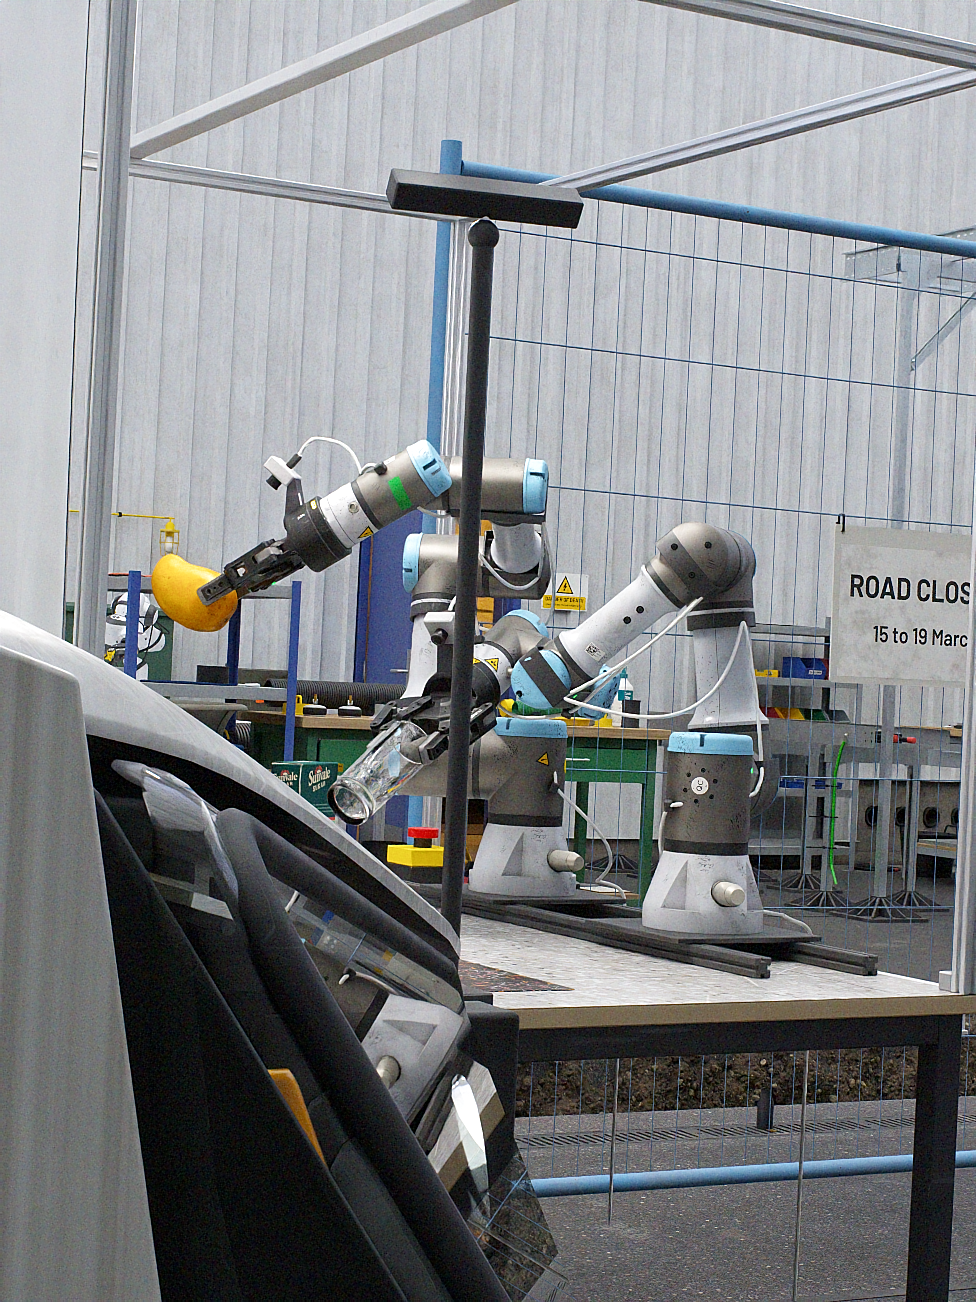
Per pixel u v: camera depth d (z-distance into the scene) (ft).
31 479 6.538
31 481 6.536
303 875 2.163
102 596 6.396
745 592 9.014
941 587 15.884
